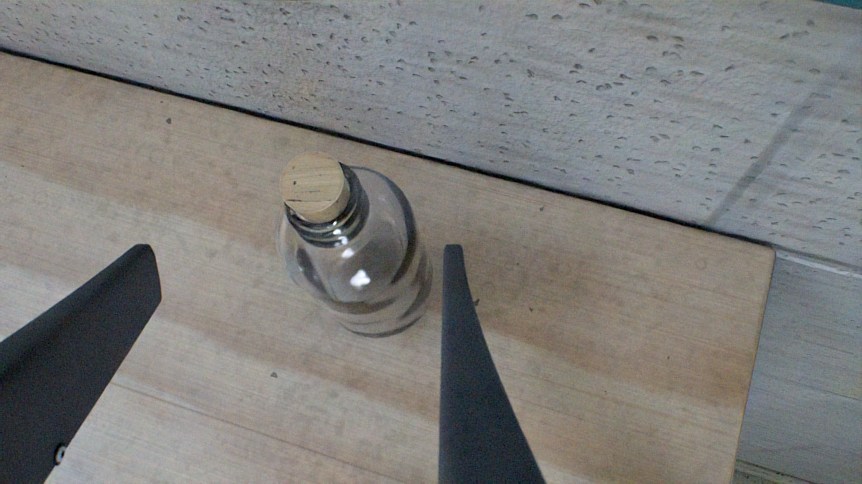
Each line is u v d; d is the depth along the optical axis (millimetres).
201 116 291
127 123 293
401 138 271
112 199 284
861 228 225
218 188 281
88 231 281
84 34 272
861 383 394
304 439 250
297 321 262
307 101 266
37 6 261
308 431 251
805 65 161
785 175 209
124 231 280
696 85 181
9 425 99
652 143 216
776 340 367
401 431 247
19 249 282
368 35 208
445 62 208
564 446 241
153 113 293
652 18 162
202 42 246
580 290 255
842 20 145
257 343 261
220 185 281
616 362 247
